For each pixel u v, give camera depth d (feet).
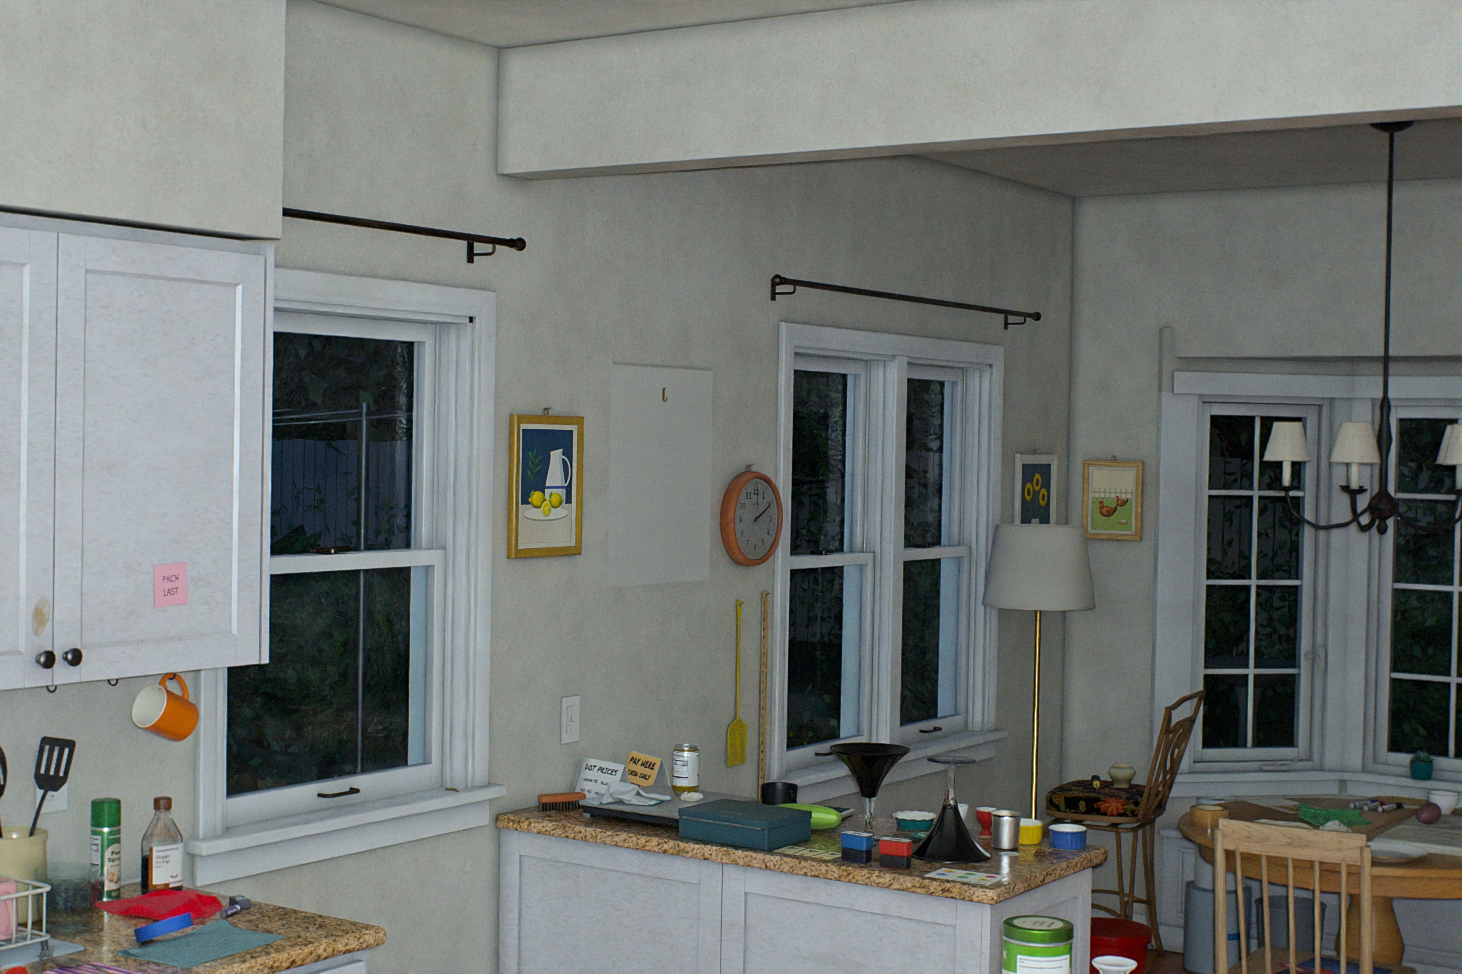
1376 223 23.086
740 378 19.187
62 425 11.600
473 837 16.242
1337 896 23.402
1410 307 22.883
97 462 11.836
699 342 18.621
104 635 11.911
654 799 16.297
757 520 19.305
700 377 18.649
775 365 19.676
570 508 17.087
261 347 12.829
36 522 11.472
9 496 11.345
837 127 14.494
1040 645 22.893
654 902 15.683
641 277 17.868
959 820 15.030
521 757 16.705
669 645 18.367
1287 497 19.053
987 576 22.866
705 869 15.385
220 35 12.387
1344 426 18.047
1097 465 24.938
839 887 14.736
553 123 15.917
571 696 17.205
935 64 14.056
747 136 14.917
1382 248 23.051
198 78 12.256
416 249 15.514
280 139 12.816
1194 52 13.022
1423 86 12.224
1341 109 12.501
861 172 20.905
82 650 11.758
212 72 12.344
